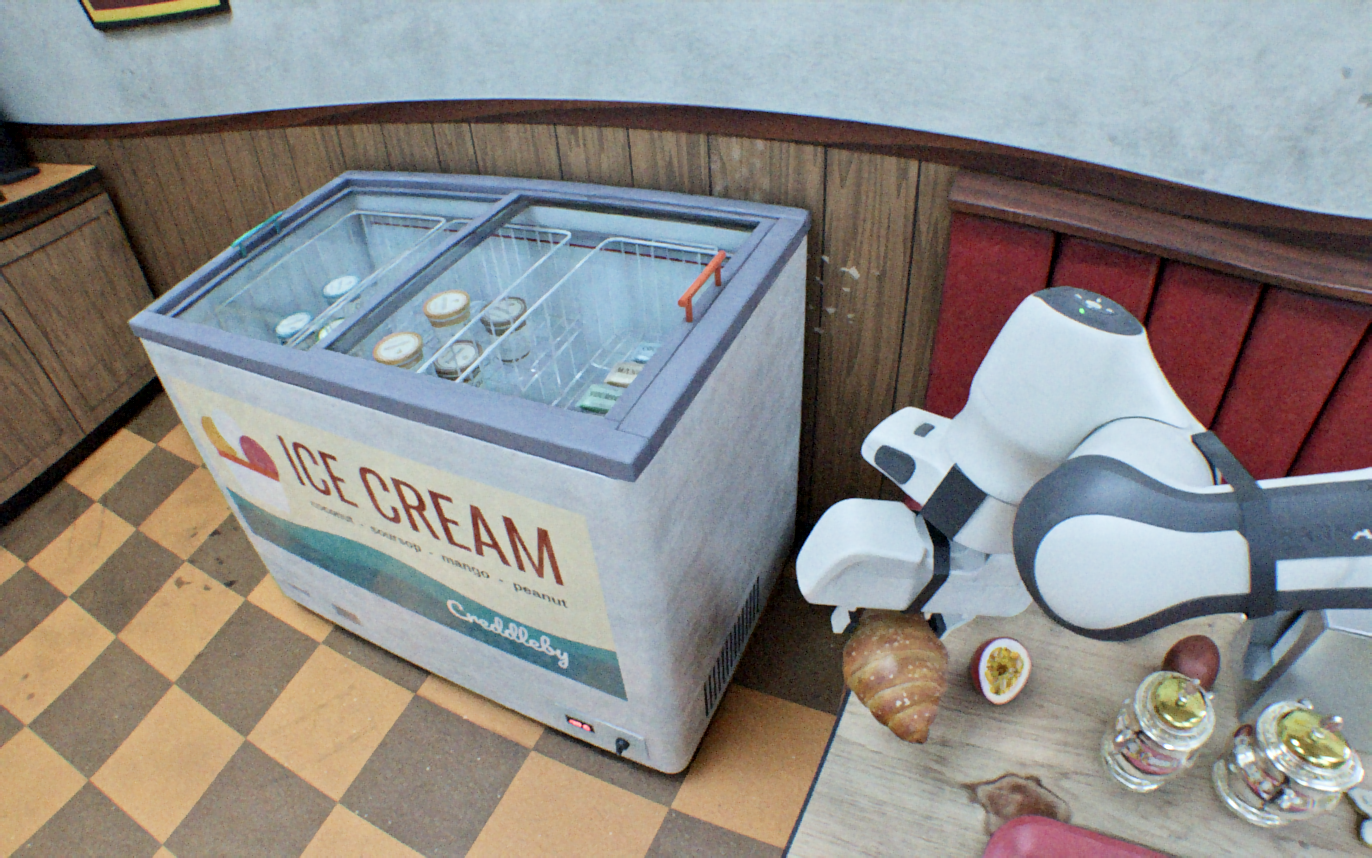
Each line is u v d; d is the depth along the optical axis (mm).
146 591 1817
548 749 1471
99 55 1743
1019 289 1071
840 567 526
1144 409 401
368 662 1643
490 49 1288
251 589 1816
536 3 1191
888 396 1432
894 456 520
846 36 1034
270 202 1831
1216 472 394
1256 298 903
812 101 1127
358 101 1490
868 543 519
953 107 1036
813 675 1563
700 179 1304
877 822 612
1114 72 891
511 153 1429
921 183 1139
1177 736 536
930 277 1238
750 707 1518
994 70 971
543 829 1340
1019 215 982
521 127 1379
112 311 2225
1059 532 352
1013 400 435
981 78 988
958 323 1149
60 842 1289
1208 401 1018
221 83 1617
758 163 1238
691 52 1152
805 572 558
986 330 1134
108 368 2260
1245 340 953
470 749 1475
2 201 1824
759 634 1651
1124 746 573
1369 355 865
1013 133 1020
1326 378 906
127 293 2265
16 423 1984
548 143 1380
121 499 2113
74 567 1894
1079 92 933
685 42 1144
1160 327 996
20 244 1878
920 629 584
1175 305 966
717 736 1474
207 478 2161
